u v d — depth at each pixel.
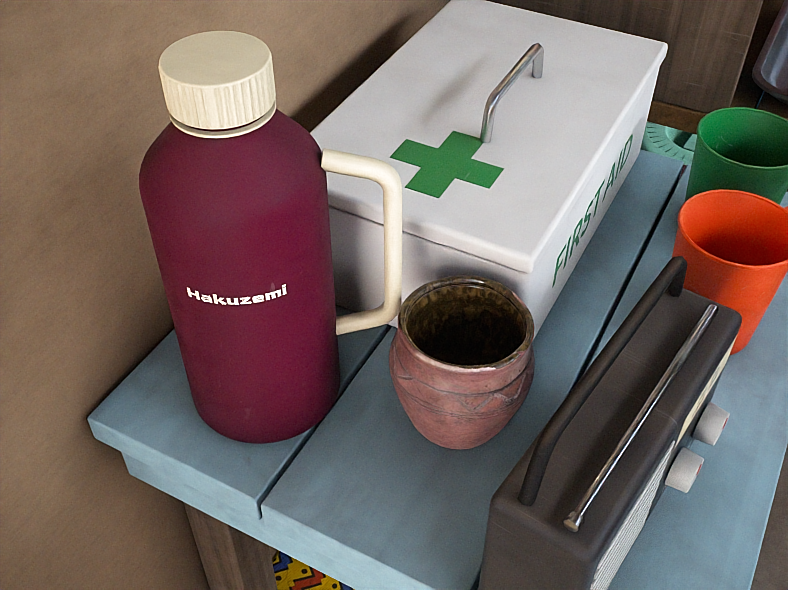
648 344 0.472
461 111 0.644
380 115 0.640
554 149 0.609
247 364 0.504
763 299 0.575
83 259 0.537
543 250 0.543
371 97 0.658
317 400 0.555
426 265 0.578
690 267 0.575
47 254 0.507
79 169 0.508
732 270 0.553
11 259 0.484
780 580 1.353
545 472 0.413
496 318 0.561
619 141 0.672
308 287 0.487
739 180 0.634
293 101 0.697
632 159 0.763
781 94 0.827
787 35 0.939
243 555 0.753
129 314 0.597
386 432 0.571
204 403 0.549
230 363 0.505
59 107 0.478
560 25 0.739
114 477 0.647
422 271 0.584
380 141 0.616
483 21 0.744
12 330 0.503
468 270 0.562
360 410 0.584
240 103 0.414
